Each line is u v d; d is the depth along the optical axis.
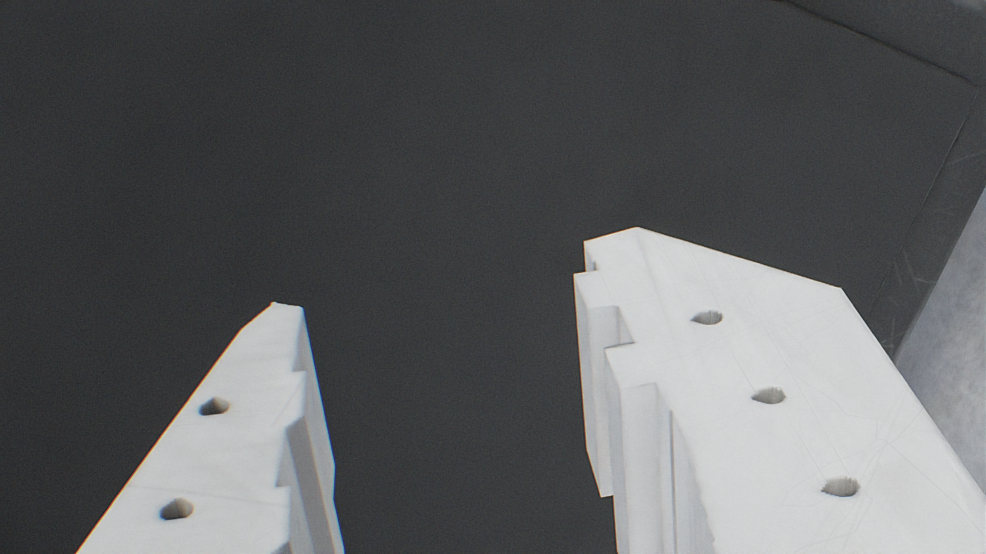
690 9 0.252
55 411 0.234
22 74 0.210
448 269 0.254
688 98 0.259
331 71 0.230
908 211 0.289
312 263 0.242
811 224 0.281
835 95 0.271
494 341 0.263
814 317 0.103
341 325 0.249
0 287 0.221
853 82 0.271
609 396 0.100
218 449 0.089
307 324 0.247
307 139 0.233
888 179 0.284
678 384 0.095
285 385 0.095
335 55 0.229
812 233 0.282
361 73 0.232
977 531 0.084
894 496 0.087
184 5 0.216
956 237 0.301
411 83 0.237
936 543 0.083
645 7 0.248
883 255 0.291
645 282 0.106
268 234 0.237
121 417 0.239
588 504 0.287
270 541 0.083
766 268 0.108
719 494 0.086
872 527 0.084
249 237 0.236
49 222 0.221
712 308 0.103
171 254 0.231
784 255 0.281
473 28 0.237
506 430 0.272
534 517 0.283
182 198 0.228
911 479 0.088
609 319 0.104
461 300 0.257
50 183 0.218
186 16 0.217
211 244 0.234
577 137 0.253
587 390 0.110
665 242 0.111
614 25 0.247
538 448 0.277
